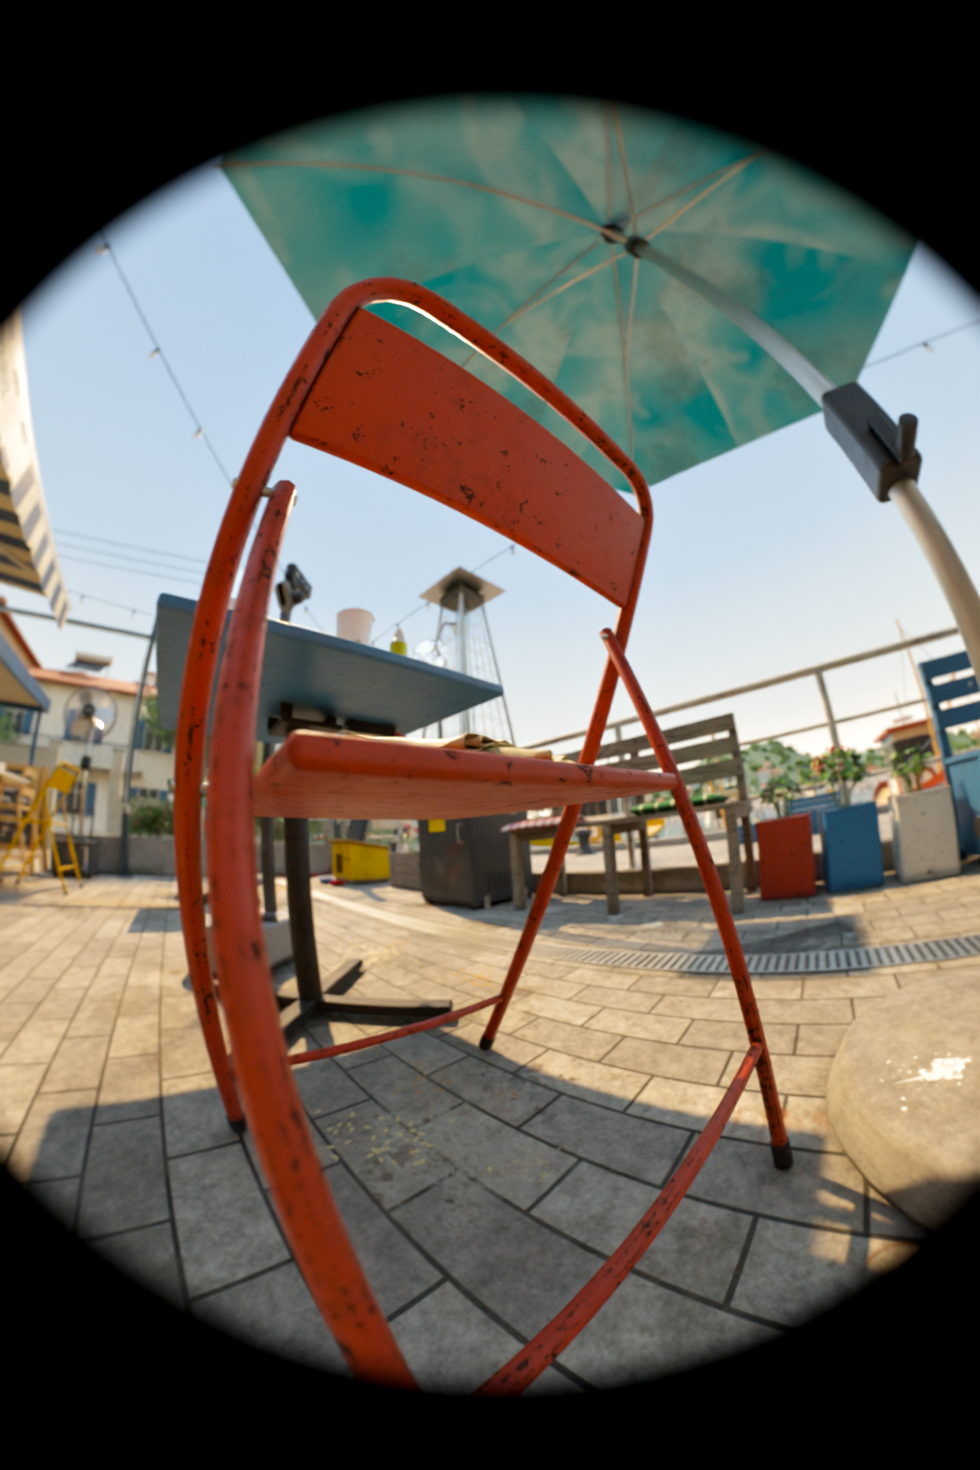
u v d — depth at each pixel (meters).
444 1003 0.709
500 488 0.301
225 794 0.108
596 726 0.481
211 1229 0.132
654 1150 0.272
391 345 0.195
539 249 0.712
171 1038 0.442
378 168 0.360
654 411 1.355
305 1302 0.093
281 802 0.250
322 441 0.201
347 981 0.905
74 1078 0.241
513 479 0.306
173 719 0.782
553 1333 0.051
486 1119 0.369
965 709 0.885
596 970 0.935
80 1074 0.255
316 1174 0.063
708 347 0.998
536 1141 0.320
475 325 0.220
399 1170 0.267
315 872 4.151
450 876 2.140
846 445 0.317
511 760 0.207
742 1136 0.254
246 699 0.129
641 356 1.119
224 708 0.122
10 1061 0.197
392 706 0.880
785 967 0.664
